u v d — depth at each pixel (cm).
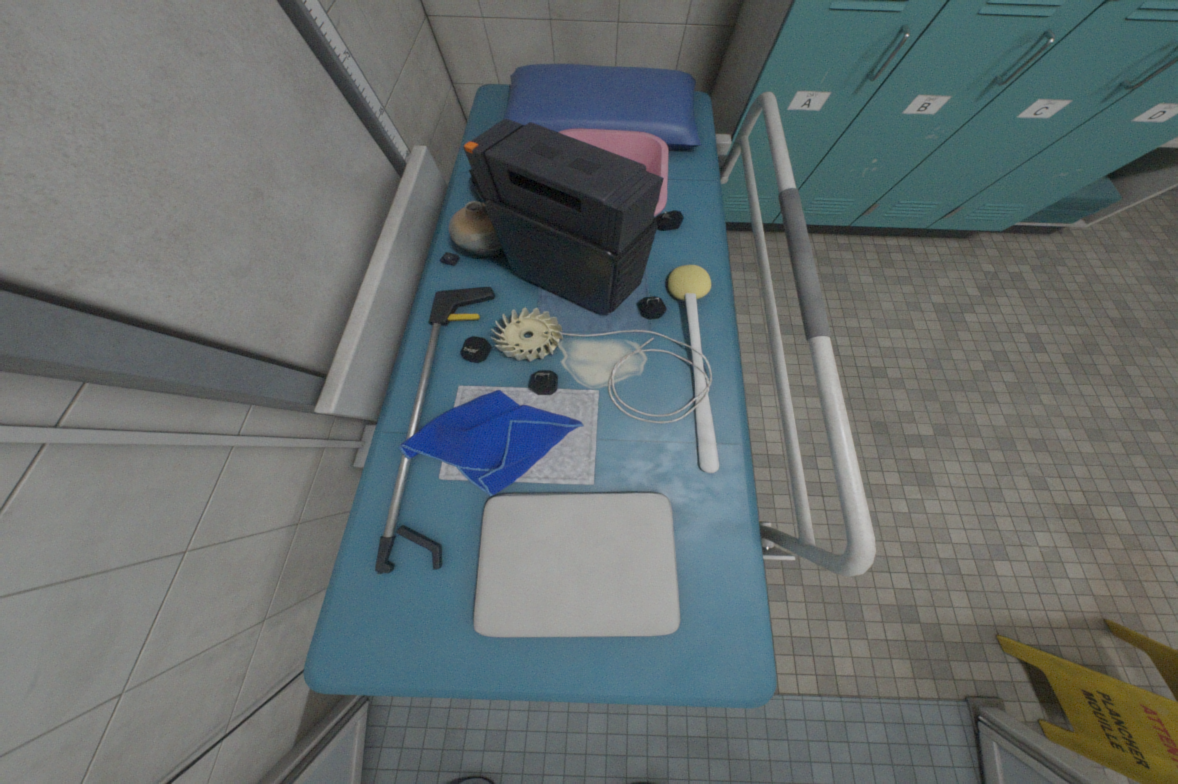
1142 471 114.6
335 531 80.1
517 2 101.6
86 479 40.0
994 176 111.7
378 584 54.1
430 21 106.9
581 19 105.1
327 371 60.1
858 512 42.5
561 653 51.1
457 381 67.0
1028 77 82.9
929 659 94.8
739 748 87.1
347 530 57.1
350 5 75.3
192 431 50.3
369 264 65.5
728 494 59.8
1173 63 79.2
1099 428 120.0
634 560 54.0
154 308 36.1
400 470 59.2
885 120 94.6
